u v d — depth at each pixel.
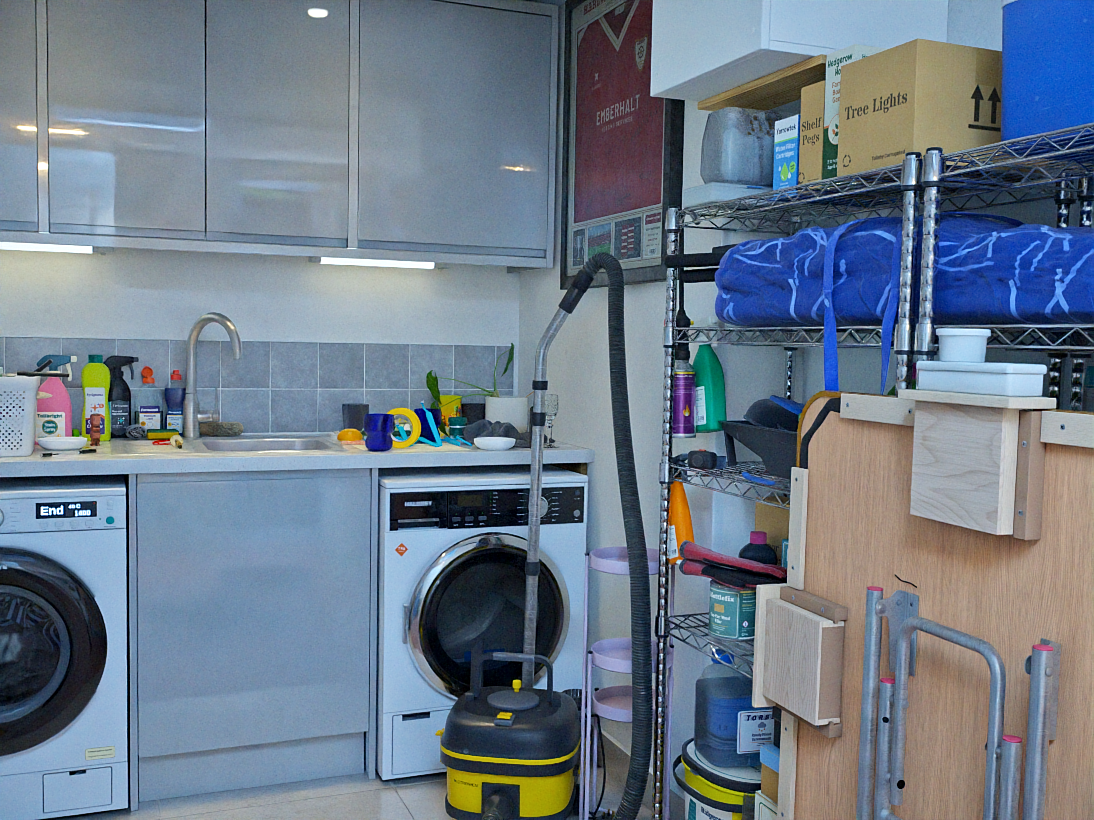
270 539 2.898
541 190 3.402
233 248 3.072
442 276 3.684
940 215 1.827
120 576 2.745
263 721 2.925
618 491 3.068
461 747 2.612
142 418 3.291
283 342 3.495
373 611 3.017
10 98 2.836
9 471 2.634
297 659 2.947
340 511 2.963
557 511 3.132
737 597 2.310
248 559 2.880
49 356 3.021
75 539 2.699
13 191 2.854
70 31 2.878
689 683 2.700
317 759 3.039
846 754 1.819
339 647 2.988
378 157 3.205
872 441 1.756
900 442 1.691
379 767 3.030
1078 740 1.366
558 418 3.472
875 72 1.850
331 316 3.554
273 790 2.960
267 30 3.063
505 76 3.333
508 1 3.320
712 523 2.592
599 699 2.823
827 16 2.087
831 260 1.907
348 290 3.569
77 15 2.881
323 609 2.964
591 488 3.239
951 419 1.508
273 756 2.992
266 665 2.917
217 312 3.420
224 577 2.860
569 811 2.677
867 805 1.686
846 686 1.820
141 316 3.337
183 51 2.985
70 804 2.737
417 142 3.245
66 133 2.891
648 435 2.896
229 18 3.023
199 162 3.020
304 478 2.922
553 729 2.606
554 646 3.116
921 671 1.643
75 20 2.880
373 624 3.020
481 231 3.339
